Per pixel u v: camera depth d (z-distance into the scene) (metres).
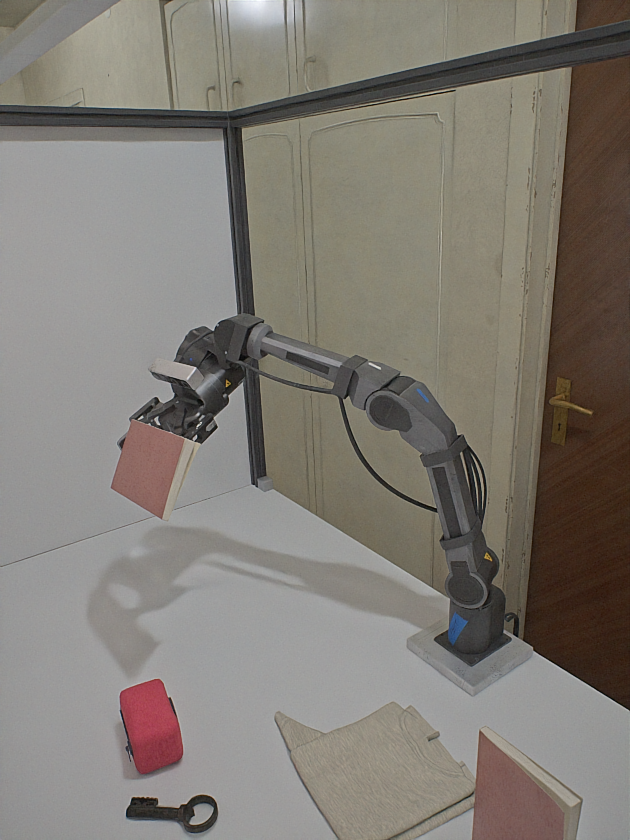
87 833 0.745
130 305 1.317
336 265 2.147
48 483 1.311
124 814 0.767
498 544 1.827
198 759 0.839
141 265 1.309
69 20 0.575
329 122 2.008
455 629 0.973
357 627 1.078
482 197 1.606
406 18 1.679
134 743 0.790
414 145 1.760
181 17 2.542
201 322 1.420
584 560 1.734
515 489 1.756
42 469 1.297
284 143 2.213
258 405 1.530
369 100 0.978
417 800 0.756
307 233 2.231
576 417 1.650
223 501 1.533
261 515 1.460
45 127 1.142
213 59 2.434
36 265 1.192
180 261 1.355
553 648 1.894
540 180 1.489
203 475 1.525
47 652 1.047
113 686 0.969
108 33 3.057
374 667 0.987
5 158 1.118
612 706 0.894
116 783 0.808
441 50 1.617
